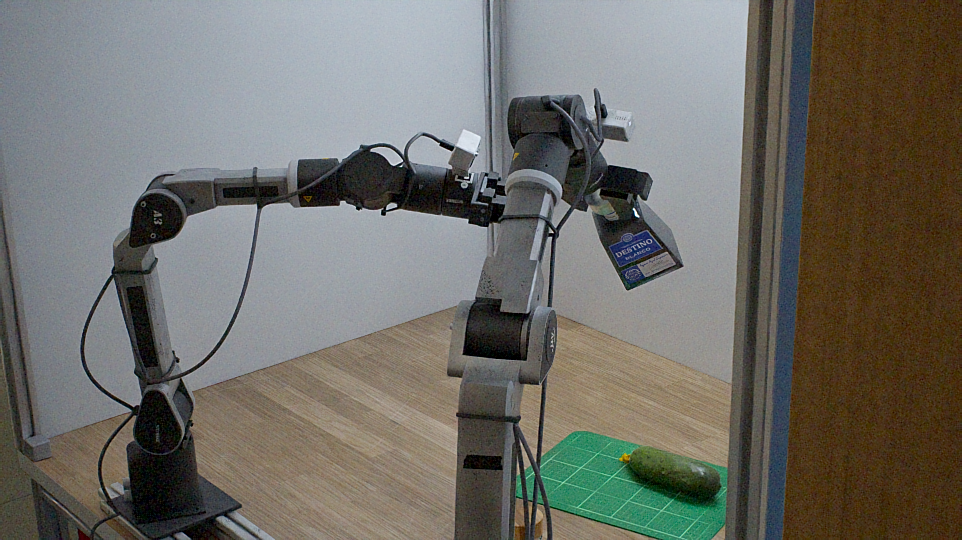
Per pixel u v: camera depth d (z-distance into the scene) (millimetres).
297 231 2338
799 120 868
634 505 1913
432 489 1969
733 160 2155
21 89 1974
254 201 1713
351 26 2305
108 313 2150
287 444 2105
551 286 1423
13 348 2032
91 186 2079
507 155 2557
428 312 2570
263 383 2308
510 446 1331
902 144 392
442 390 2270
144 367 1756
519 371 1342
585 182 1437
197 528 1883
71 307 2108
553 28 2391
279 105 2254
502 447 1328
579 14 2335
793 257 900
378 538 1850
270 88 2235
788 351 923
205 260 2238
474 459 1337
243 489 1980
